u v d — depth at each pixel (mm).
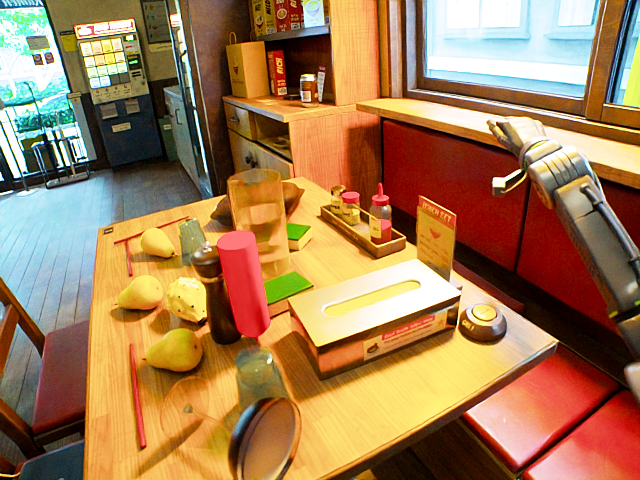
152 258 926
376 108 1292
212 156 2285
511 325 625
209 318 622
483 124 976
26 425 798
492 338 592
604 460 651
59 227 3006
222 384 564
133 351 634
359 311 587
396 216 1642
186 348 562
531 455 684
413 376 552
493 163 1051
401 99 1405
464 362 566
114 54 3810
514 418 758
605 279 407
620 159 679
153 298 714
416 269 676
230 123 2130
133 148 4290
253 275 564
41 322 1872
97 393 554
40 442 804
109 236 1062
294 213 1096
